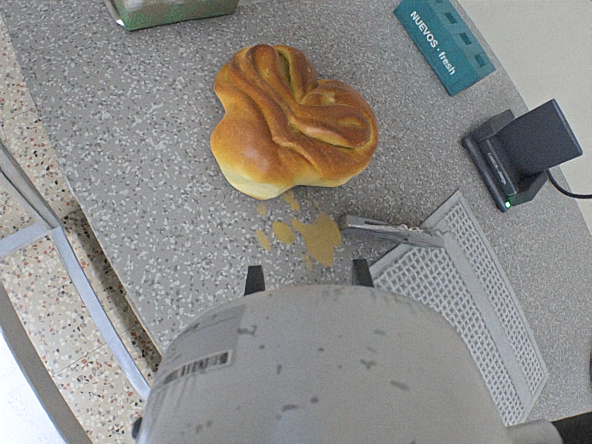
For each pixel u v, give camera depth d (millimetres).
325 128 275
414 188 367
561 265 466
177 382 59
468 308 355
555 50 475
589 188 528
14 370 167
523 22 493
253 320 65
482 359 346
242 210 281
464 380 56
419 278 336
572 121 506
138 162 256
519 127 416
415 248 343
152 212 251
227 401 51
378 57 401
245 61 276
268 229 286
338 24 388
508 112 418
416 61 432
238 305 72
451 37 399
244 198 285
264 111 266
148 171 258
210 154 282
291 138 263
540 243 452
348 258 311
